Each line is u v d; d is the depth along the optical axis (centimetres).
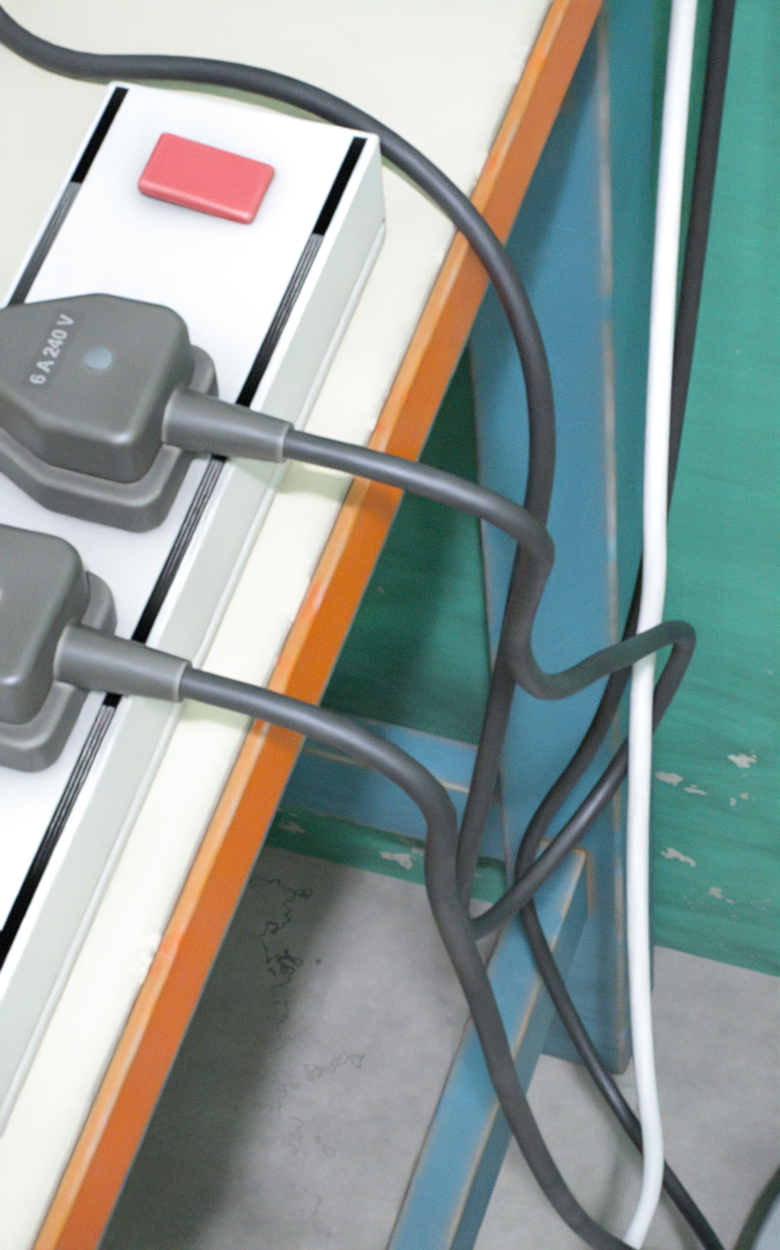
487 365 110.5
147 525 68.9
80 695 66.6
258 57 80.8
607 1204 146.4
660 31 105.2
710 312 115.5
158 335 68.6
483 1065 129.3
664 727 137.9
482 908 154.7
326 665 74.0
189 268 73.0
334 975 153.3
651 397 93.0
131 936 68.1
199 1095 150.4
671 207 90.7
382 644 139.6
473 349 110.1
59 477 68.8
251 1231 146.7
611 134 100.1
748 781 139.2
